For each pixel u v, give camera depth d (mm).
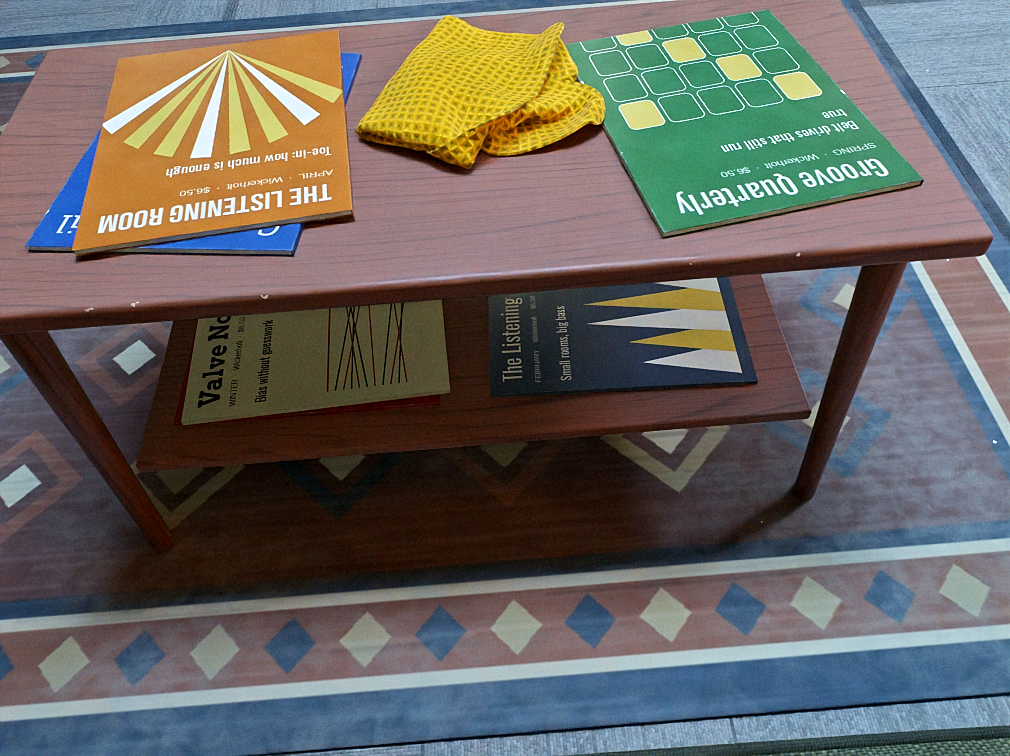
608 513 931
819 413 819
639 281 603
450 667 830
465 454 991
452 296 603
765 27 775
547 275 593
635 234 612
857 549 890
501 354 877
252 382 862
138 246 620
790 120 682
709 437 990
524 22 813
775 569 880
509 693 811
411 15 1664
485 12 1657
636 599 866
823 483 943
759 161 650
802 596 860
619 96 715
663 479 956
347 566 905
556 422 825
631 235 611
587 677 817
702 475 957
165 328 1146
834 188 625
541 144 673
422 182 662
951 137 1332
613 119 694
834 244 595
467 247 611
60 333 1149
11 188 682
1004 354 1048
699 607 857
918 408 1002
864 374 1038
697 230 611
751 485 946
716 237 605
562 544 910
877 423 991
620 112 700
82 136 725
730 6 814
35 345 661
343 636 855
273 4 1731
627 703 800
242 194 645
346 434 828
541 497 948
